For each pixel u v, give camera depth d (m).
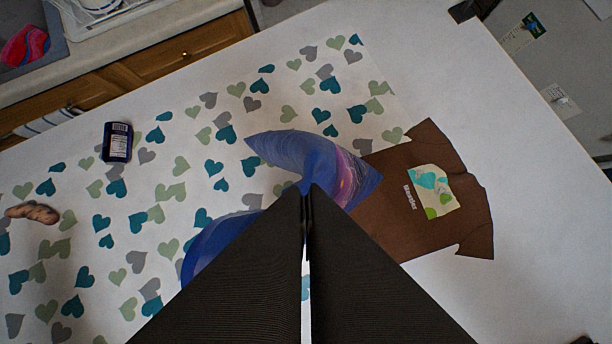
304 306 0.533
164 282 0.559
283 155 0.205
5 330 0.555
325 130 0.619
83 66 0.690
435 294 0.525
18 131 0.763
